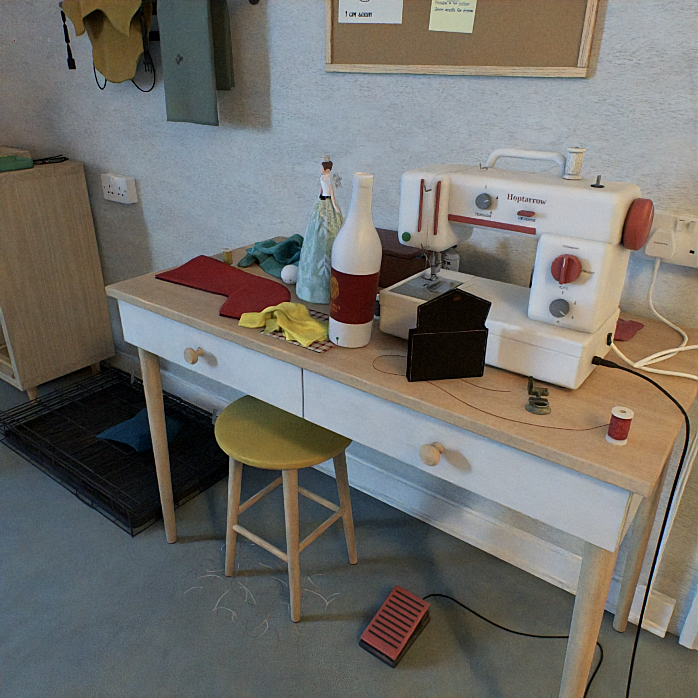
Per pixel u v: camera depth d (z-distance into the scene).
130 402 2.172
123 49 1.749
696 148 1.035
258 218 1.733
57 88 2.116
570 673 0.914
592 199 0.815
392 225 1.464
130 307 1.271
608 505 0.751
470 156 1.285
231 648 1.329
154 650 1.321
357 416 0.968
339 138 1.471
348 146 1.463
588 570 0.829
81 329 2.270
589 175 1.154
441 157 1.326
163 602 1.439
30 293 2.077
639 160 1.093
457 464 0.876
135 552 1.585
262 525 1.684
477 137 1.261
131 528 1.613
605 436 0.784
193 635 1.357
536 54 1.130
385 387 0.896
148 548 1.598
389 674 1.277
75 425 1.966
